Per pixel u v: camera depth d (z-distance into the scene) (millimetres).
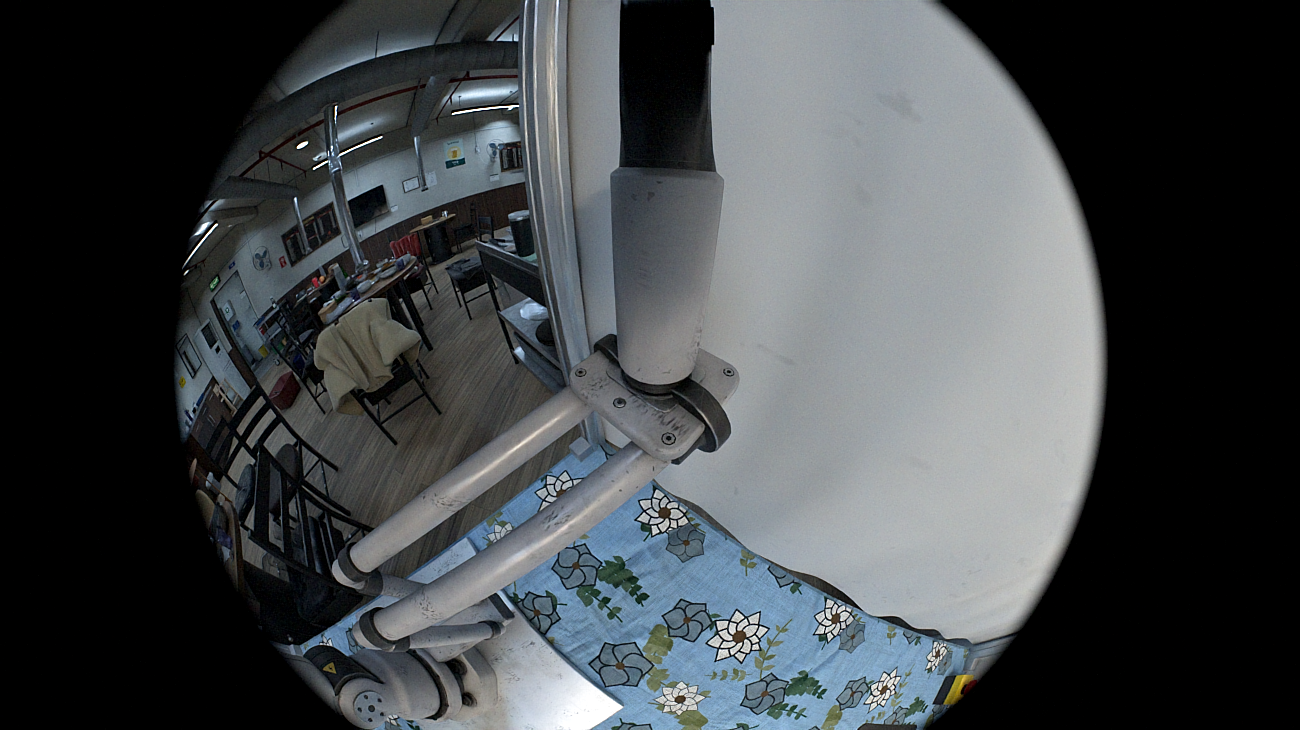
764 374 178
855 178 76
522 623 210
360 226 2485
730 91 83
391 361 864
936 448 86
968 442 67
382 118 1377
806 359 146
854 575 196
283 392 982
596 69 117
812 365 144
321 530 343
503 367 1669
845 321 116
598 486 90
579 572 291
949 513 84
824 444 157
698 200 56
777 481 212
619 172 57
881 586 160
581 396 112
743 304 158
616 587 277
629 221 63
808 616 209
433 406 1288
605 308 269
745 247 136
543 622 225
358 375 794
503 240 1112
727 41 62
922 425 91
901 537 125
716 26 57
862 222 85
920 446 95
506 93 2536
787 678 136
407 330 990
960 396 68
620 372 116
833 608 207
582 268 254
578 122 156
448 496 88
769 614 228
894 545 135
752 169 107
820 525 187
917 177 51
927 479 96
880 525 137
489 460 99
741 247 137
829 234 102
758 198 115
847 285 107
